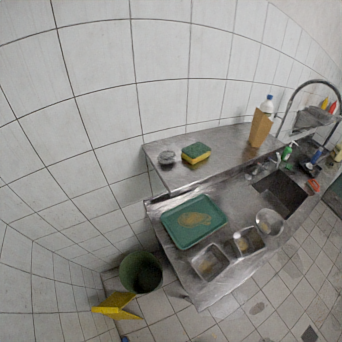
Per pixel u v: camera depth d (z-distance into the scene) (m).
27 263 0.470
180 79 0.456
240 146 0.577
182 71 0.437
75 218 0.654
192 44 0.377
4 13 0.106
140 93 0.432
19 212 0.449
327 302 0.922
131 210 0.836
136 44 0.316
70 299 0.648
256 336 0.863
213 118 0.656
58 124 0.361
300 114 1.043
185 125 0.613
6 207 0.397
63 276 0.713
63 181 0.495
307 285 1.122
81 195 0.586
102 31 0.251
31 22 0.150
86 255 0.947
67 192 0.536
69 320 0.522
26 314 0.310
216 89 0.548
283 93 0.757
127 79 0.381
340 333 0.646
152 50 0.347
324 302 0.933
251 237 0.751
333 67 0.815
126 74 0.368
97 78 0.336
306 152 1.479
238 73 0.530
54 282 0.598
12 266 0.372
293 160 1.332
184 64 0.421
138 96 0.437
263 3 0.308
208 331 0.953
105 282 1.251
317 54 0.615
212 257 0.704
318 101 1.113
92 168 0.532
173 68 0.417
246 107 0.702
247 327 0.940
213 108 0.614
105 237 0.899
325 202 1.937
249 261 0.678
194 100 0.544
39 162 0.394
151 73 0.400
